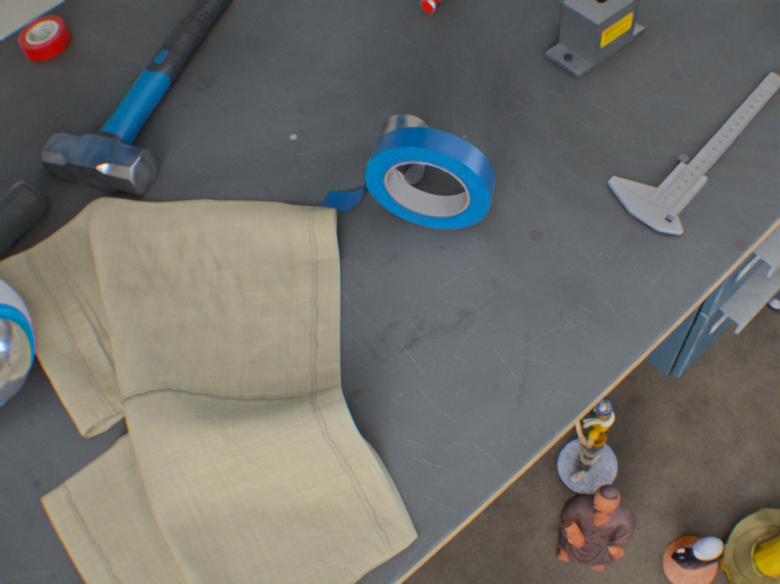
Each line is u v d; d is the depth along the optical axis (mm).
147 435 527
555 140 689
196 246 646
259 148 701
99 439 562
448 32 769
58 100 753
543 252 630
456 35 766
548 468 1402
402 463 545
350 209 660
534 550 1327
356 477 533
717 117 697
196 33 759
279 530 517
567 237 636
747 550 1275
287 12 799
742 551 1275
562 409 560
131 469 547
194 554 500
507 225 645
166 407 534
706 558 1200
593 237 635
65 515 530
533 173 671
